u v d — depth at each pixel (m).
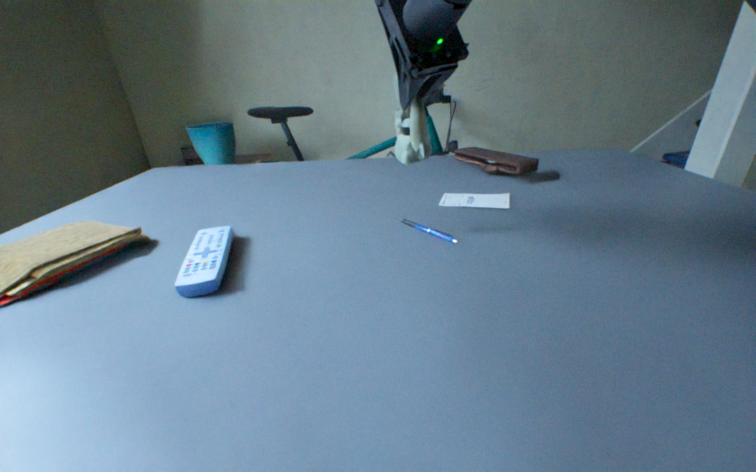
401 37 0.371
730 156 0.919
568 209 0.662
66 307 0.439
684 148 1.779
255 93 1.666
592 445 0.255
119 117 1.622
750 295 0.405
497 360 0.332
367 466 0.248
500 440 0.261
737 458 0.243
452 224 0.621
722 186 0.743
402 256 0.523
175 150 1.786
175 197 0.828
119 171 1.610
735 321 0.367
